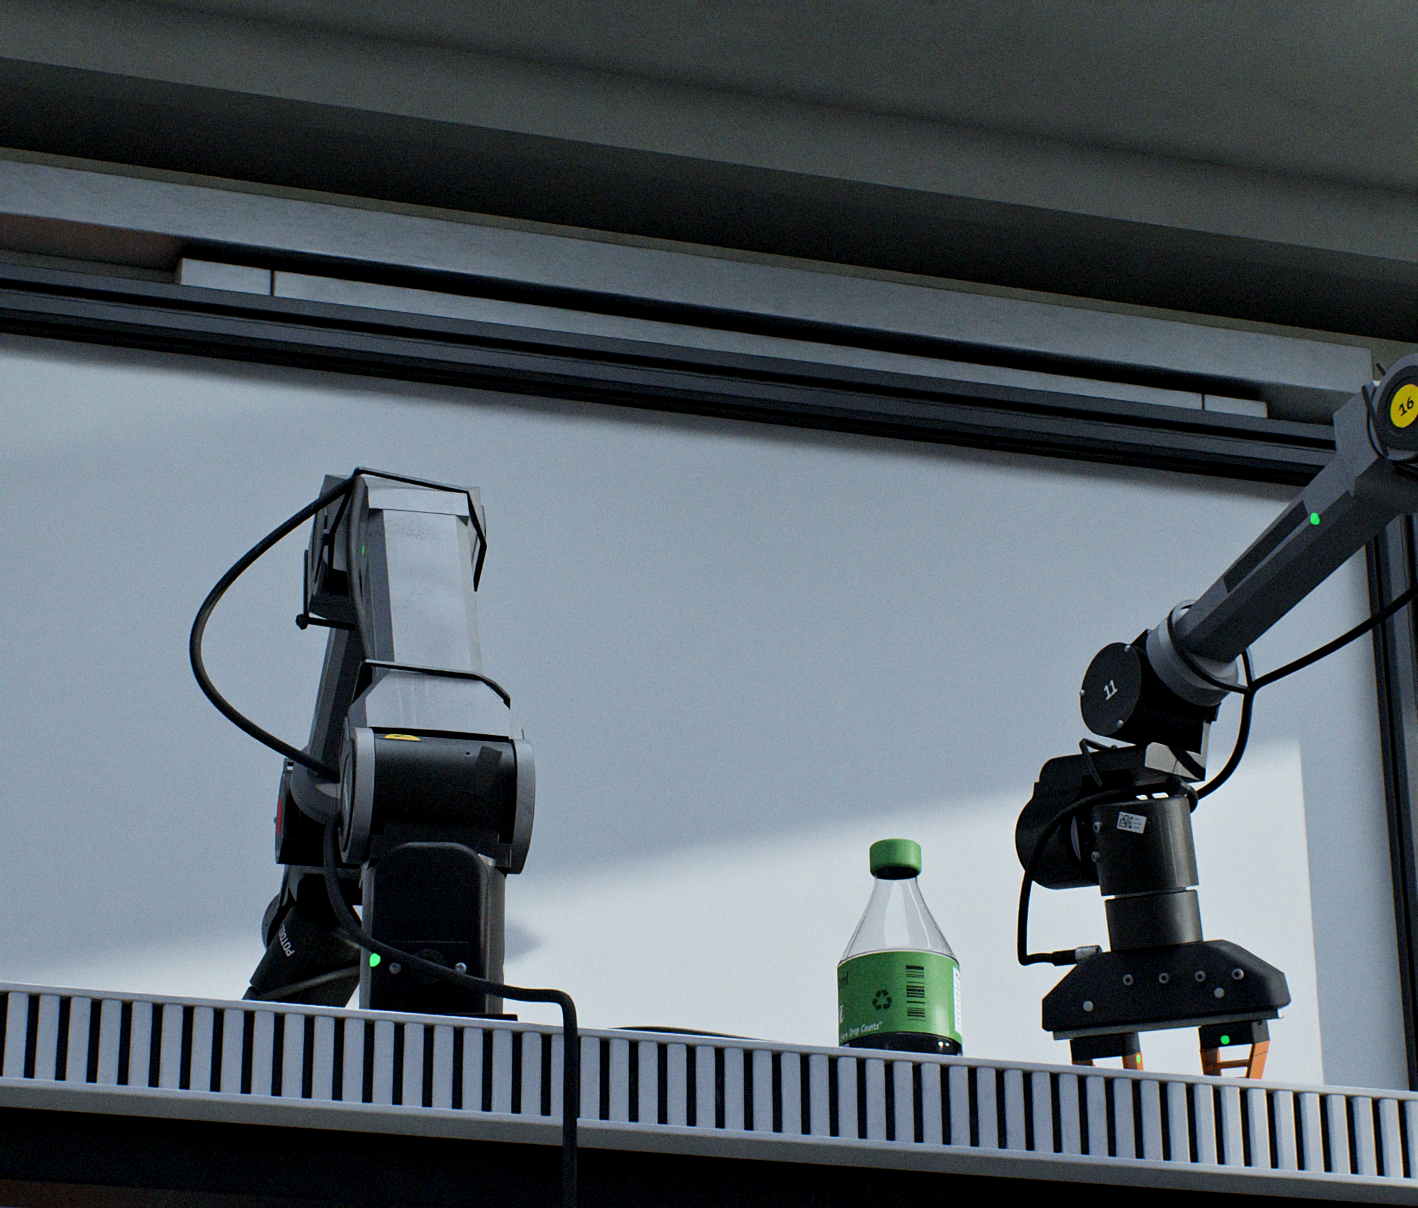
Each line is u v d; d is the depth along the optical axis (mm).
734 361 3012
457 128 3198
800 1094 1624
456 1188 1609
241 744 2820
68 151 3231
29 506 2850
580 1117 1595
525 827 1725
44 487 2859
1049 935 2932
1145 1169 1653
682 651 2945
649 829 2879
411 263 3100
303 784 2172
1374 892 3022
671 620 2953
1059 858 2206
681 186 3287
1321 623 3107
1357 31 3193
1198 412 3107
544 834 2855
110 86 3136
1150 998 2161
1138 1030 2178
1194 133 3344
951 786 2960
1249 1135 1674
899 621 3005
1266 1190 1685
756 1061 1624
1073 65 3241
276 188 3164
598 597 2944
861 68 3244
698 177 3273
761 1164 1649
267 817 2803
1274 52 3223
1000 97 3288
